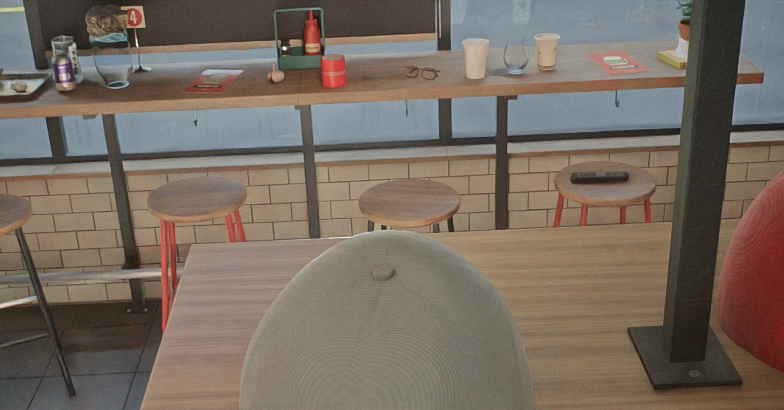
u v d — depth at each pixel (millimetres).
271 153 4012
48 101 3503
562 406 692
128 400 3573
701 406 686
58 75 3543
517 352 640
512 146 3977
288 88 3525
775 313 717
